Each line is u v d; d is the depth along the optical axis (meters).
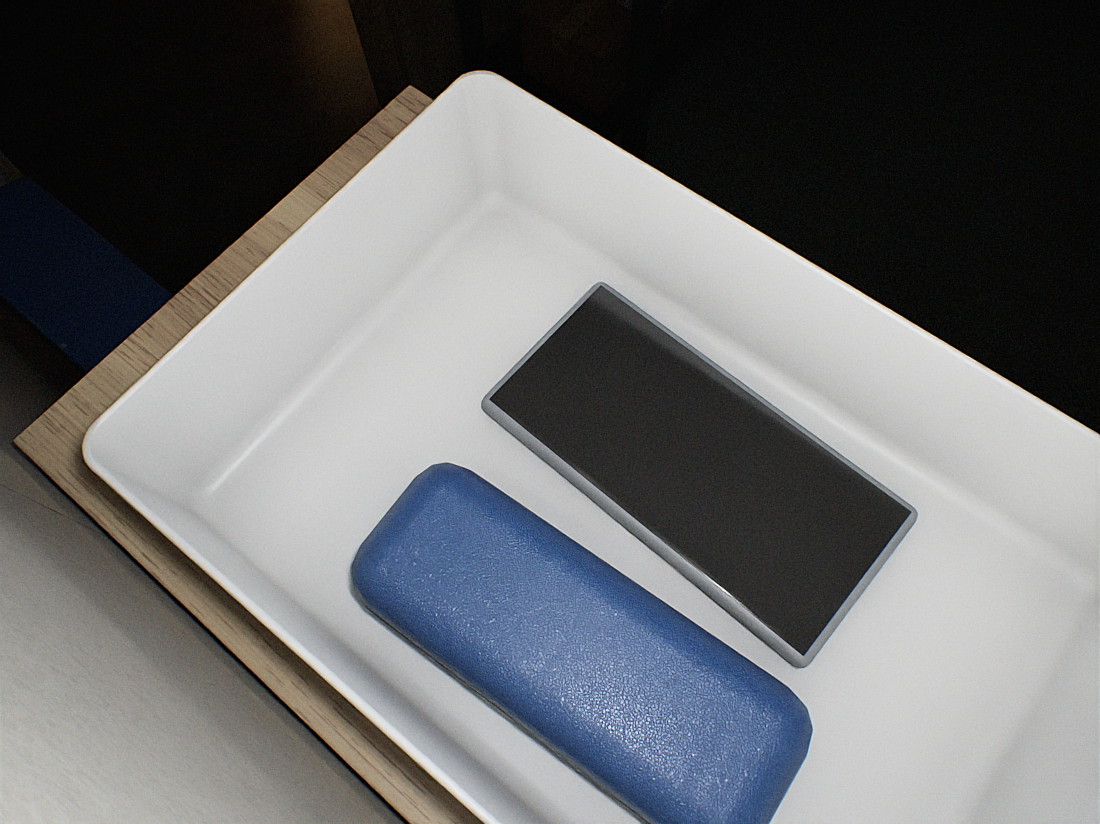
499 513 0.287
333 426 0.339
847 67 2.496
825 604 0.296
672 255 0.329
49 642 0.187
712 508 0.311
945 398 0.288
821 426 0.334
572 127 0.311
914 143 2.385
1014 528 0.314
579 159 0.322
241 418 0.326
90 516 0.361
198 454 0.317
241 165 2.422
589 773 0.265
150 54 2.593
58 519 0.306
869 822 0.280
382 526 0.289
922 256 2.244
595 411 0.327
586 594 0.274
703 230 0.305
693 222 0.306
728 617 0.306
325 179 0.390
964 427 0.293
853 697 0.295
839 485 0.313
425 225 0.353
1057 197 2.302
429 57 2.215
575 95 2.215
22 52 2.610
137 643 0.242
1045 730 0.272
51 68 2.582
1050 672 0.292
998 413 0.277
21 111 2.520
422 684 0.301
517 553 0.280
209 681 0.268
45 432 0.345
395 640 0.307
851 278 2.224
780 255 0.289
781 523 0.308
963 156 2.363
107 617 0.241
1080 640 0.290
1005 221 2.278
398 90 2.345
